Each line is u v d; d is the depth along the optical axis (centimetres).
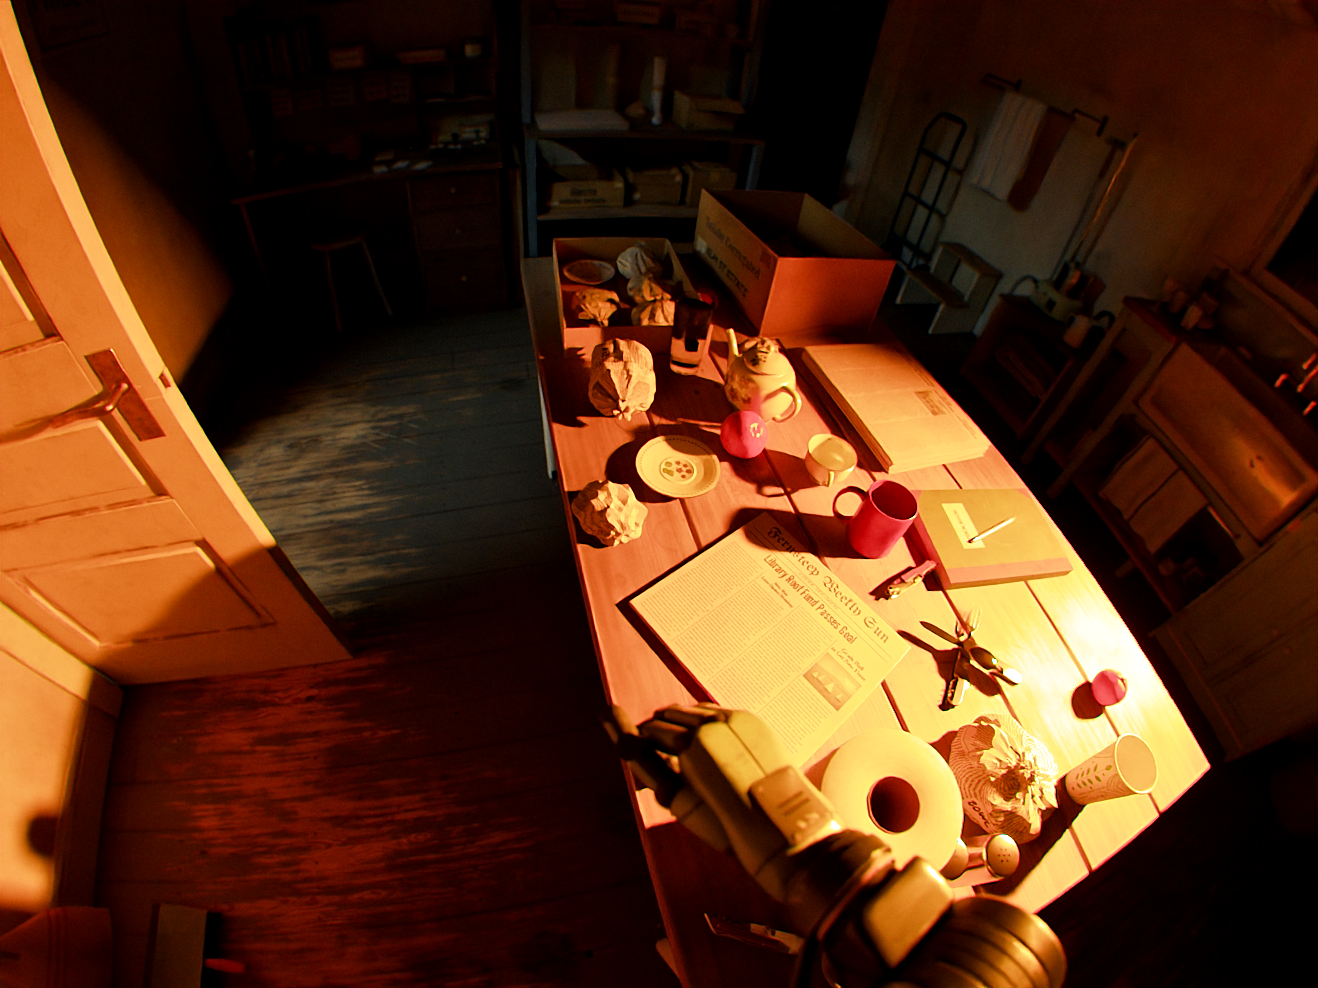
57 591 84.7
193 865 94.6
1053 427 208.0
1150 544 161.2
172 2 130.5
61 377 55.2
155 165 143.9
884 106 268.6
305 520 166.3
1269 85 110.2
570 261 131.9
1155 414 159.2
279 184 181.4
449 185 203.6
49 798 79.8
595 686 143.2
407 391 213.3
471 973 93.7
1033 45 205.8
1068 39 185.9
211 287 195.7
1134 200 185.5
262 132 191.2
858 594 75.8
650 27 208.1
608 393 89.4
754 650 67.6
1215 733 141.0
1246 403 124.4
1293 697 111.0
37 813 74.6
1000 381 252.1
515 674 142.7
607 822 120.3
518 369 228.9
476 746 128.5
